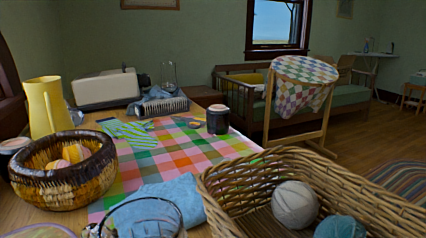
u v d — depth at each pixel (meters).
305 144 2.383
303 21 3.076
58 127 0.570
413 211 0.273
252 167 0.412
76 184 0.381
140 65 2.288
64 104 0.596
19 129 0.697
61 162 0.434
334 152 2.221
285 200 0.359
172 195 0.416
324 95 1.820
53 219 0.382
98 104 0.936
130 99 0.974
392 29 3.733
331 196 0.382
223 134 0.741
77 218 0.392
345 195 0.361
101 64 2.125
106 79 0.916
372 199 0.322
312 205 0.351
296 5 3.151
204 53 2.553
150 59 2.313
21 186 0.365
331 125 2.895
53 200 0.368
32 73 0.968
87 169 0.398
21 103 0.699
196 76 2.592
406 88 3.412
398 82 3.805
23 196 0.369
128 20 2.114
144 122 0.803
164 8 2.207
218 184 0.375
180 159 0.599
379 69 4.105
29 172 0.354
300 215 0.346
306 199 0.351
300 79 1.683
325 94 1.817
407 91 3.680
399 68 3.747
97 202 0.438
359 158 2.104
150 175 0.531
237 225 0.385
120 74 0.933
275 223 0.390
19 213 0.394
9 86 0.674
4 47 0.690
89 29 1.986
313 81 1.692
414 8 3.434
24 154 0.411
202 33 2.474
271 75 1.719
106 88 0.927
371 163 2.010
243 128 2.202
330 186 0.383
